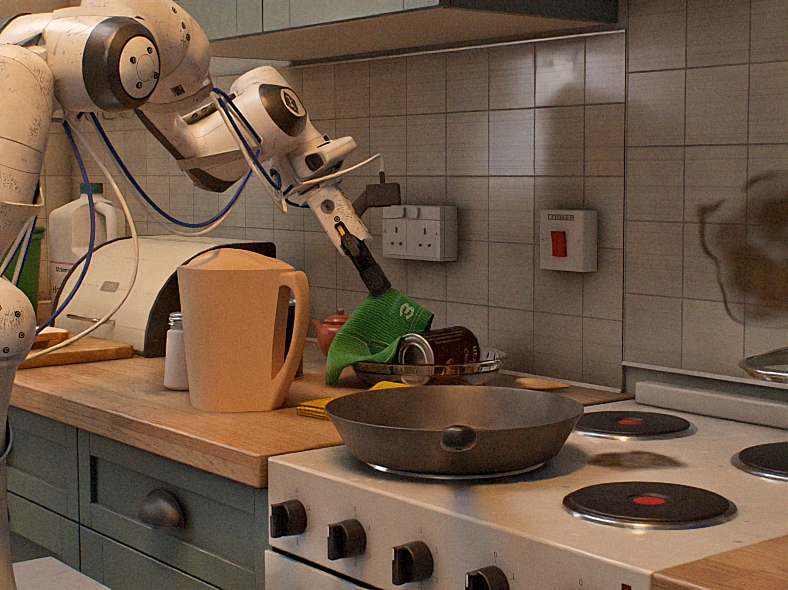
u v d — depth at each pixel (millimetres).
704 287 1753
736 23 1690
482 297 2093
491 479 1367
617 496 1261
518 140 2010
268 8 1954
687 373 1779
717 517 1197
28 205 1418
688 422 1628
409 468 1360
